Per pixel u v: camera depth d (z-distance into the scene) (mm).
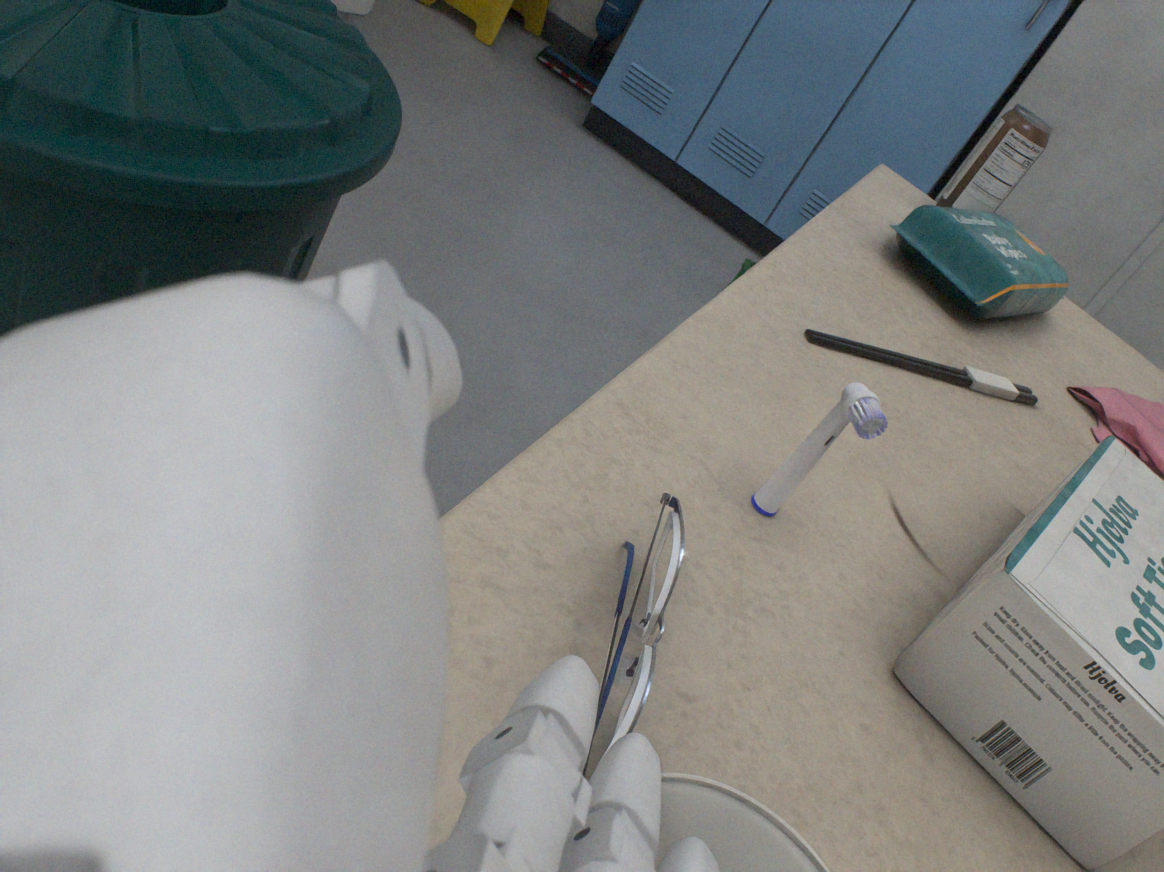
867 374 618
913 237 800
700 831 209
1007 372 748
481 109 2536
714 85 2528
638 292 2186
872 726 379
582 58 3069
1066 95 2166
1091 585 391
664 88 2591
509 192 2254
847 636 413
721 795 205
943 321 762
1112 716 351
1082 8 2080
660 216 2559
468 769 130
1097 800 361
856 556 461
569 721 145
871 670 404
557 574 360
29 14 646
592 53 3019
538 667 324
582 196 2424
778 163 2534
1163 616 402
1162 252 2198
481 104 2561
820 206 2528
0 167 603
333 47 855
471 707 300
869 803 347
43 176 611
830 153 2464
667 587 336
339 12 1976
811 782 342
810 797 337
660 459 444
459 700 300
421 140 2244
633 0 2883
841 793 345
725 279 2458
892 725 384
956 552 508
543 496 388
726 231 2698
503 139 2459
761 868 207
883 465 540
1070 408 760
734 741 340
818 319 645
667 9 2504
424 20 2837
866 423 399
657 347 518
